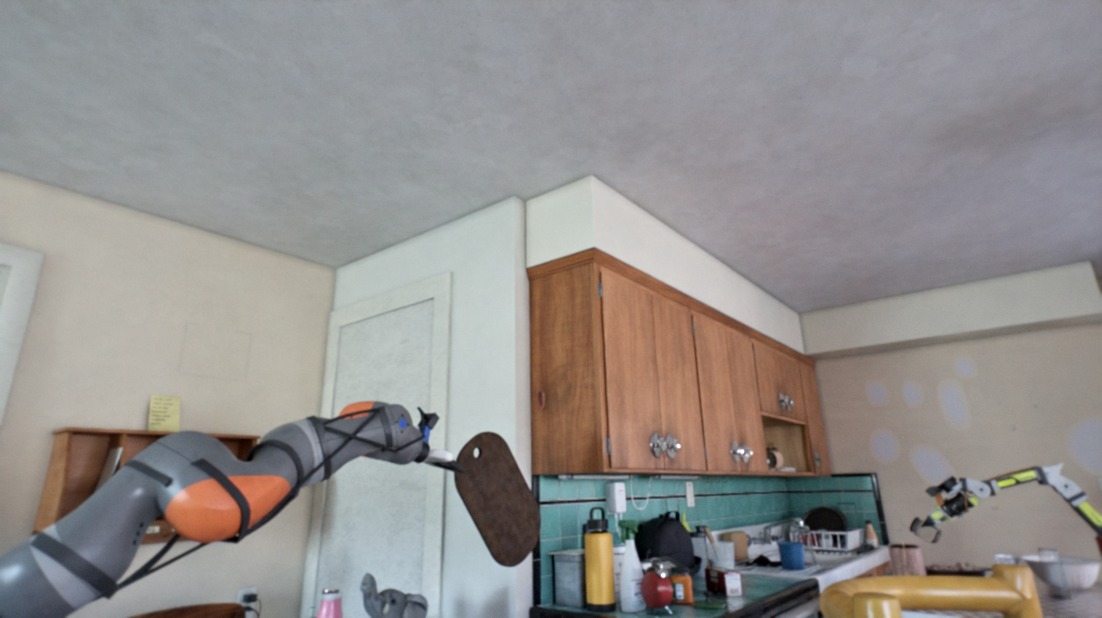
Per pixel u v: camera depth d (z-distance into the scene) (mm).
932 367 3641
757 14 1440
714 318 2831
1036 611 1496
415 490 2264
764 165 2115
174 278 2401
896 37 1530
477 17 1427
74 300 2135
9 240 2033
